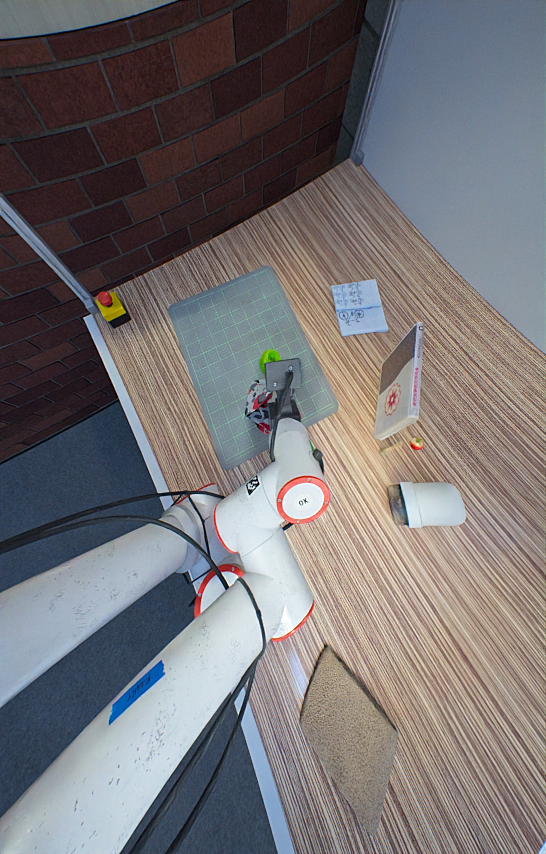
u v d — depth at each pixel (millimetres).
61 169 819
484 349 857
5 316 1015
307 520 345
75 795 211
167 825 1187
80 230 932
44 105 741
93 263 1023
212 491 537
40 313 1063
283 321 875
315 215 1016
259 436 758
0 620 261
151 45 766
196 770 1220
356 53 1070
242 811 1195
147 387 799
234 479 724
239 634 285
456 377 828
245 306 889
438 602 653
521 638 643
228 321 870
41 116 749
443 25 783
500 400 808
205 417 772
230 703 293
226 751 323
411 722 593
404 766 577
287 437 381
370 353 849
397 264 954
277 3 858
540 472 749
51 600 286
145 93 806
